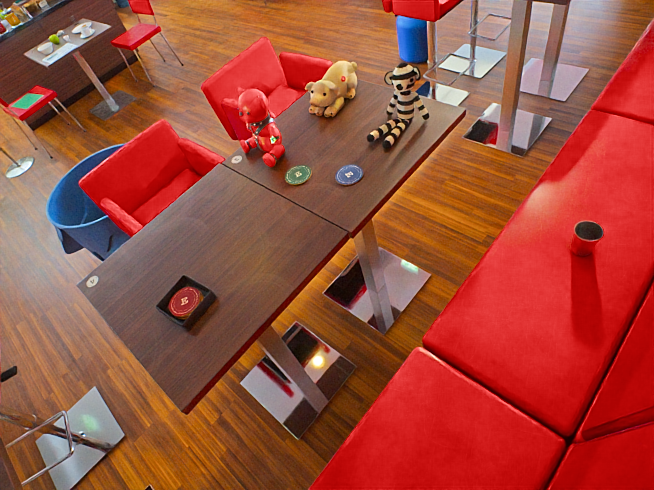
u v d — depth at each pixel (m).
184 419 2.074
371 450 1.147
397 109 1.445
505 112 2.678
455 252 2.313
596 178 1.536
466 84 3.217
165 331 1.139
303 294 2.371
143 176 1.812
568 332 1.219
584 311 1.245
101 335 2.520
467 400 1.170
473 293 1.365
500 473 1.044
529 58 3.244
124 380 2.290
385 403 1.217
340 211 1.264
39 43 4.144
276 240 1.251
